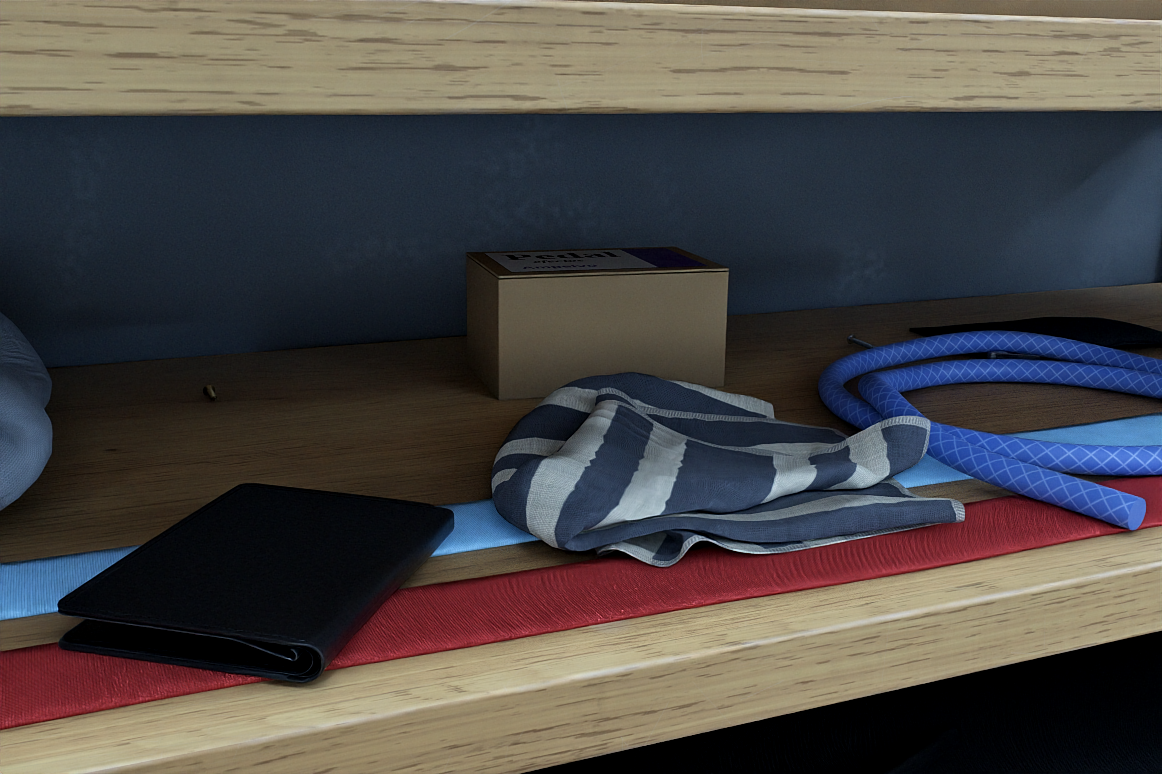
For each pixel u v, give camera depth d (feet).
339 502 1.652
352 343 2.866
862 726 2.310
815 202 3.277
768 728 2.298
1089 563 1.629
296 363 2.627
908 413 2.021
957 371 2.499
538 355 2.367
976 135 3.436
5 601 1.458
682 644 1.388
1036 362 2.525
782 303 3.307
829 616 1.463
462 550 1.636
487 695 1.276
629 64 1.182
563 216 3.003
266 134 2.687
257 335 2.776
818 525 1.660
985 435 2.003
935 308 3.312
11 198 2.518
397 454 2.036
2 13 0.966
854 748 2.236
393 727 1.240
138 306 2.662
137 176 2.603
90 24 0.992
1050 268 3.649
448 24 1.105
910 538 1.688
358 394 2.394
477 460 2.012
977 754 2.222
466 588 1.511
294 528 1.557
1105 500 1.736
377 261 2.846
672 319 2.423
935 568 1.606
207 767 1.171
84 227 2.584
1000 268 3.574
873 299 3.421
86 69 0.998
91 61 0.998
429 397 2.379
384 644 1.365
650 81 1.194
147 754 1.156
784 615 1.464
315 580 1.411
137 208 2.617
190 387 2.427
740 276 3.237
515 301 2.330
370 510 1.627
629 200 3.063
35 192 2.533
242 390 2.411
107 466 1.958
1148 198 3.740
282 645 1.294
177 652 1.318
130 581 1.389
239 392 2.396
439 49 1.107
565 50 1.153
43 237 2.558
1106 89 1.419
